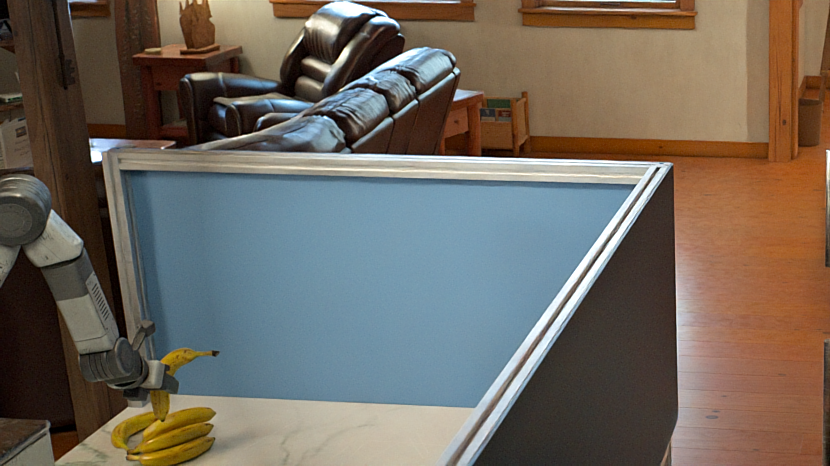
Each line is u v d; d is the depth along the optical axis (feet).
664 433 9.315
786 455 15.203
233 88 26.889
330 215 9.742
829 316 19.432
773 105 27.767
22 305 14.717
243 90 27.004
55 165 13.643
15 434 7.905
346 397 10.161
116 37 28.908
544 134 28.832
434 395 10.081
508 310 9.817
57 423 15.370
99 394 14.464
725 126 28.329
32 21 13.217
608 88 28.377
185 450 9.184
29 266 14.487
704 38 27.836
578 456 6.722
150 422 9.710
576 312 6.589
